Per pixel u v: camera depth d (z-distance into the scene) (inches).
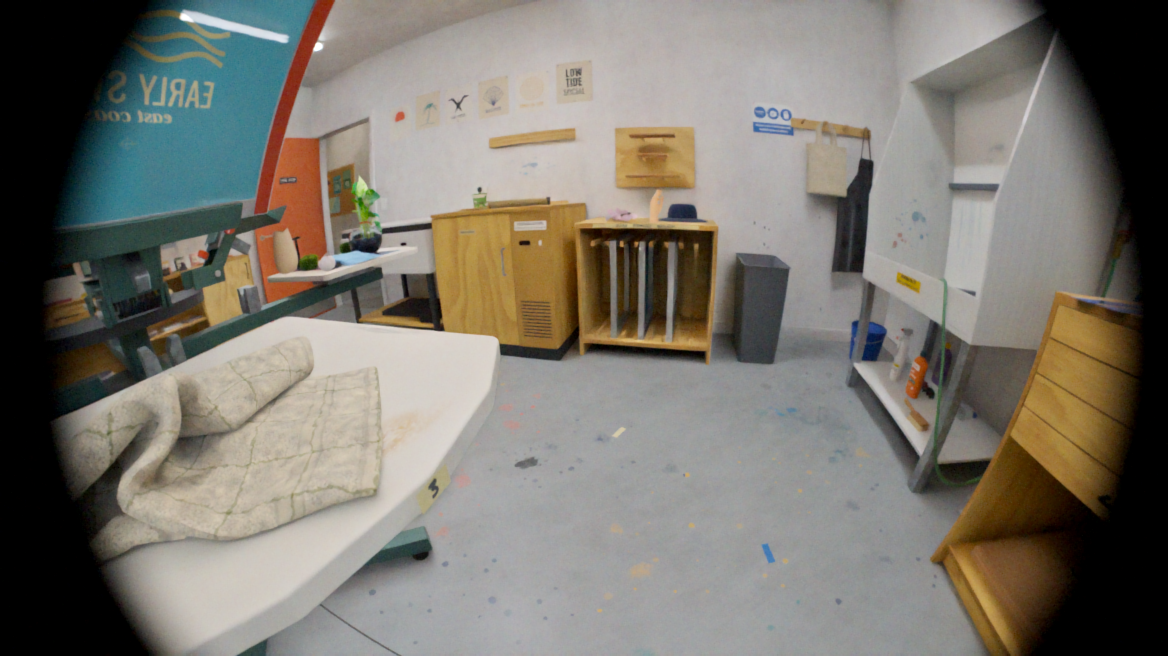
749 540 39.51
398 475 6.90
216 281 23.61
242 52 10.66
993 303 28.76
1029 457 21.00
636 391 77.98
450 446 8.08
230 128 12.89
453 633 28.12
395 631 26.94
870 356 80.07
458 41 96.94
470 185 113.43
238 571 3.67
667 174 90.75
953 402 34.48
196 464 5.16
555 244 85.04
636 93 92.00
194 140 11.18
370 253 41.93
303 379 10.85
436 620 29.32
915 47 55.94
